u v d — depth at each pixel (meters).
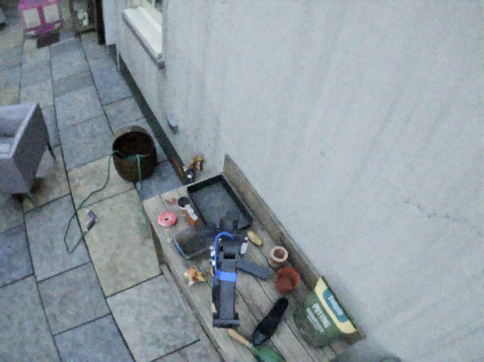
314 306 1.170
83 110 3.313
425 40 0.620
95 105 3.392
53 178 2.654
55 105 3.318
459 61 0.566
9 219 2.275
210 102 1.758
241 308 1.374
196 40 1.643
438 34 0.582
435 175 0.740
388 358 1.043
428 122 0.707
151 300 2.141
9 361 1.582
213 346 2.003
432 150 0.725
